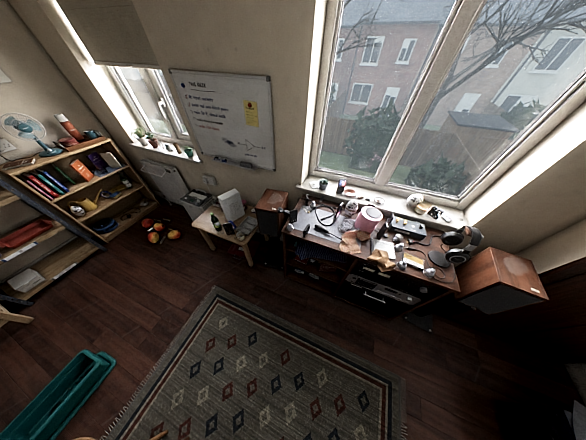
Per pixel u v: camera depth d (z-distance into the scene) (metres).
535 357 1.362
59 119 1.592
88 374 1.161
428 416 1.146
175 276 1.814
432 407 1.174
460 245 1.203
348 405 1.176
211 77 1.066
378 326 1.505
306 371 1.295
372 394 1.213
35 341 1.421
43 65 1.503
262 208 1.218
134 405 1.172
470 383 1.257
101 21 1.212
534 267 0.909
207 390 1.223
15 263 1.685
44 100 1.560
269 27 0.806
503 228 1.012
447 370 1.306
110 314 1.562
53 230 1.597
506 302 0.909
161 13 0.942
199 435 1.084
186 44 1.001
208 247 2.068
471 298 1.008
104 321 1.523
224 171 1.660
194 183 2.029
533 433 1.009
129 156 2.199
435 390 1.232
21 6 1.271
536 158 0.824
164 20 0.960
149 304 1.622
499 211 0.959
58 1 1.237
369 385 1.244
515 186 0.882
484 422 1.130
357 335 1.459
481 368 1.315
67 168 1.795
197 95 1.191
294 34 0.788
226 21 0.854
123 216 2.303
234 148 1.392
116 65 1.413
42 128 1.463
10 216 1.580
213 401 1.186
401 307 1.251
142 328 1.488
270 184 1.533
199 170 1.810
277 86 0.965
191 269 1.870
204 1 0.834
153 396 1.202
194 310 1.588
